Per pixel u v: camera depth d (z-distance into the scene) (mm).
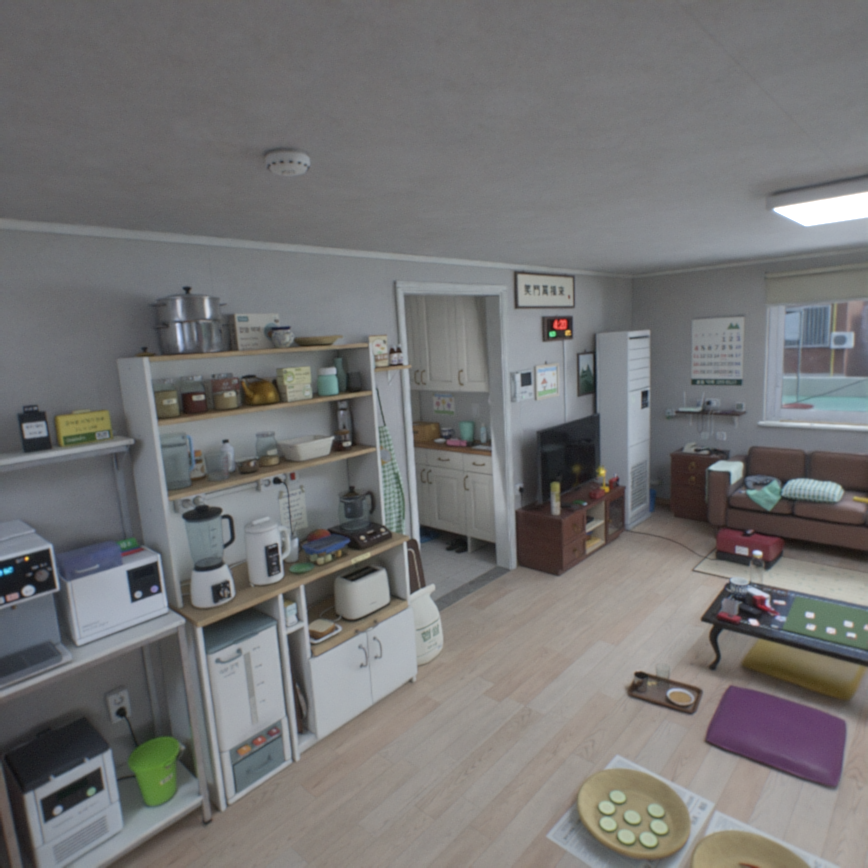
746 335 5053
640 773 2284
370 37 935
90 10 818
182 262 2438
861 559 4252
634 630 3450
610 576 4214
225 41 921
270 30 897
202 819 2233
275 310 2780
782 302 4814
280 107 1189
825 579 3947
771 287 4850
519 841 2068
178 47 931
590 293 5058
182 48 935
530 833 2099
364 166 1626
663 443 5709
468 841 2081
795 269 4730
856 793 2190
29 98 1081
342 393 2855
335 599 2837
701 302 5260
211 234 2460
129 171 1548
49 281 2092
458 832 2121
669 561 4417
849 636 2695
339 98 1162
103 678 2322
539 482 4295
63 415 2058
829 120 1468
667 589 3955
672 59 1076
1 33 862
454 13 880
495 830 2120
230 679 2266
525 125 1376
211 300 2262
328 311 3010
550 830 2106
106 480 2279
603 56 1048
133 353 2320
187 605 2270
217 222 2234
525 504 4525
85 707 2280
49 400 2118
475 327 4366
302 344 2704
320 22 883
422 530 5291
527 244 3272
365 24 896
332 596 3076
